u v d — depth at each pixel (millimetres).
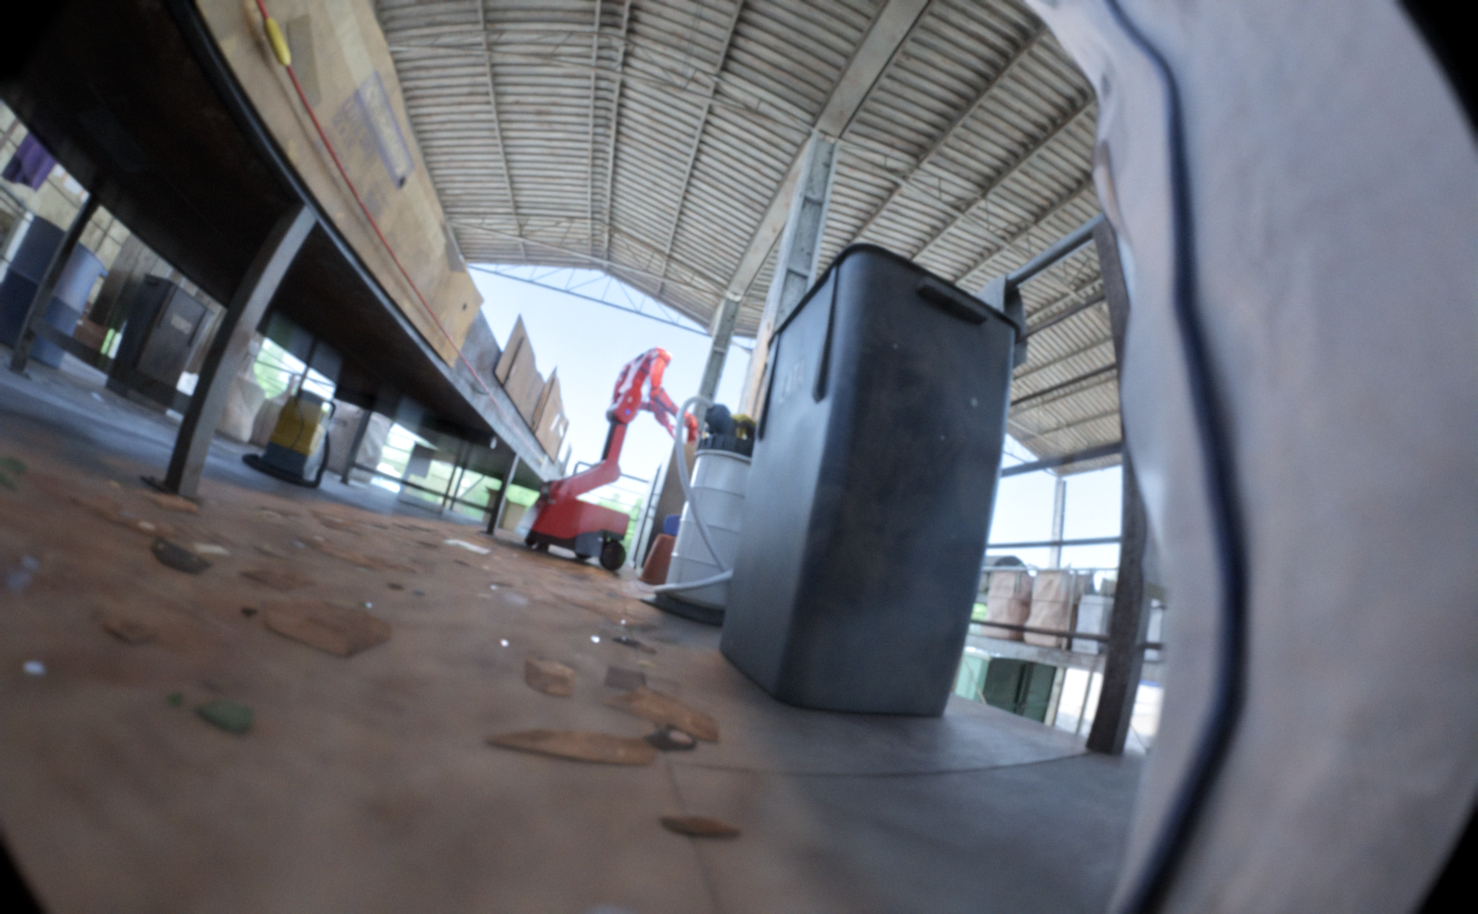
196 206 482
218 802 81
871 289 689
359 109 512
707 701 528
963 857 217
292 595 349
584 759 288
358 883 93
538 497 2789
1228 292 74
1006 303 1018
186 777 77
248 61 233
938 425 688
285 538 546
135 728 71
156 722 86
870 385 663
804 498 687
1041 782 354
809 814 274
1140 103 150
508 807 196
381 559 720
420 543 1162
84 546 131
